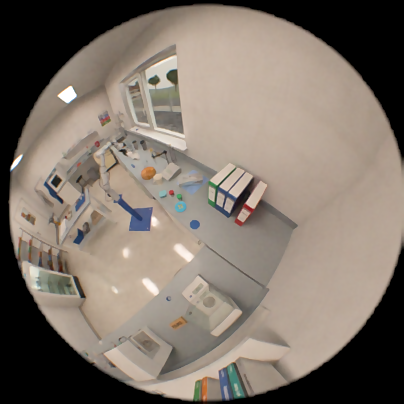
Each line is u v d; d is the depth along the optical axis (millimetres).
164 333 442
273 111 434
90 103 1117
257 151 719
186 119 901
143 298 1193
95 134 1956
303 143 440
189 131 1007
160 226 1874
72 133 1190
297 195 700
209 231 937
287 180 694
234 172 855
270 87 327
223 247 866
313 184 542
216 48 227
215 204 1024
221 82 454
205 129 871
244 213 773
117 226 1829
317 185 520
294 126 413
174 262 1567
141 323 463
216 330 326
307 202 658
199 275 749
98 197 2210
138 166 1396
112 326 674
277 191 828
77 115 995
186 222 978
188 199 1101
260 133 602
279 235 899
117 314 890
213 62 336
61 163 1273
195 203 1078
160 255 1613
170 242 1734
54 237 1065
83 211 1068
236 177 827
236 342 288
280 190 799
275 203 927
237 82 406
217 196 866
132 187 2347
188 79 527
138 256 1571
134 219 1914
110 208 2041
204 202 1084
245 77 352
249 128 626
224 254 836
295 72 163
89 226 1433
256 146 695
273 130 526
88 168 2330
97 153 781
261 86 352
